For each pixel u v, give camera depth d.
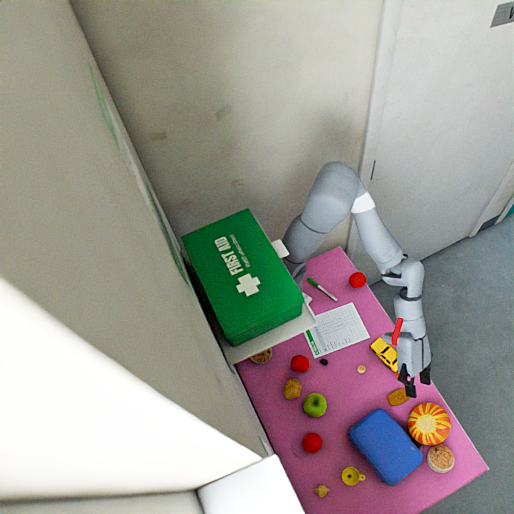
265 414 1.196
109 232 0.169
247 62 0.789
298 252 0.949
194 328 0.400
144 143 0.845
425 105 1.146
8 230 0.068
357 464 1.084
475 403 1.790
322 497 1.045
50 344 0.074
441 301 2.113
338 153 1.160
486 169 1.692
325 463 1.097
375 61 0.921
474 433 1.714
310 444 1.072
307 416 1.180
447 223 1.997
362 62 0.911
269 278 0.821
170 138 0.866
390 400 1.165
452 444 1.080
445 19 0.897
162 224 0.644
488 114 1.333
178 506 0.387
